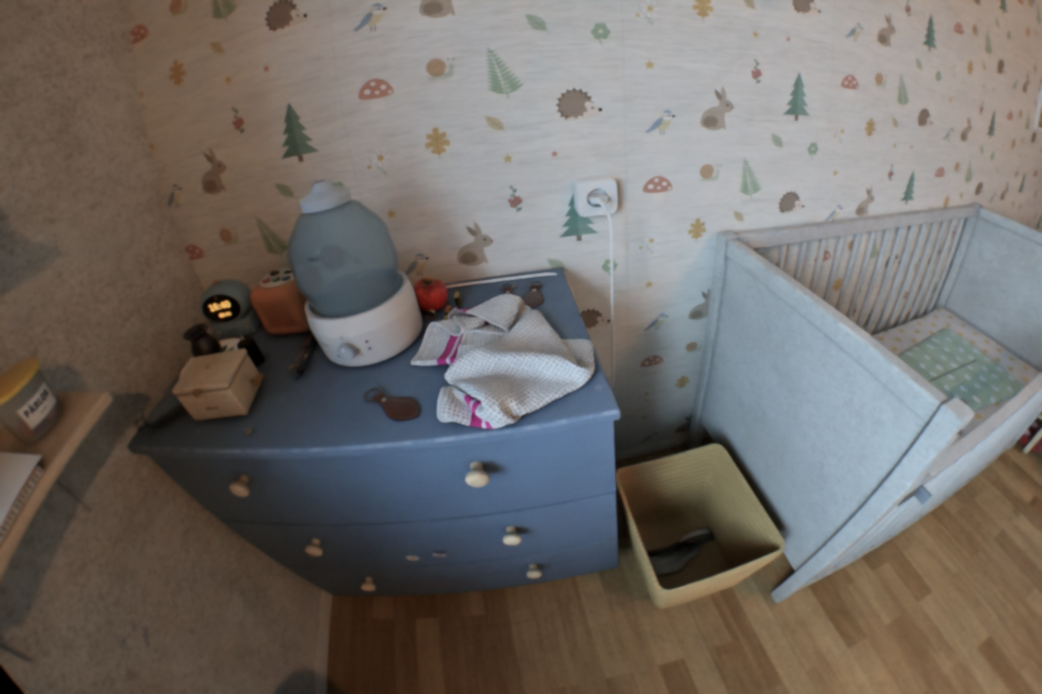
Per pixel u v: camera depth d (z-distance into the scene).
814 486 0.643
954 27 0.816
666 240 0.909
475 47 0.622
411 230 0.749
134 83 0.413
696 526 1.005
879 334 1.243
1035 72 0.993
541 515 0.600
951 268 1.297
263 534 0.488
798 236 0.944
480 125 0.692
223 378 0.398
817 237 0.964
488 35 0.617
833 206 0.995
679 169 0.834
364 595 0.684
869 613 0.644
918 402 0.414
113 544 0.221
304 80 0.558
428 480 0.490
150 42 0.398
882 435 0.482
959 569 0.666
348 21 0.534
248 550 0.526
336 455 0.404
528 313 0.679
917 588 0.664
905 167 1.006
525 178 0.762
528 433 0.456
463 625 0.713
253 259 0.672
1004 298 1.069
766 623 0.692
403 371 0.544
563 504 0.596
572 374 0.514
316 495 0.460
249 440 0.386
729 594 0.791
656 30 0.682
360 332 0.517
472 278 0.832
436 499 0.517
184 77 0.463
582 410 0.478
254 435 0.395
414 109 0.645
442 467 0.482
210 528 0.453
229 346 0.561
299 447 0.392
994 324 1.116
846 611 0.670
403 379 0.527
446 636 0.676
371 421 0.448
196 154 0.539
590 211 0.791
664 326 1.030
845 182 0.968
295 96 0.565
